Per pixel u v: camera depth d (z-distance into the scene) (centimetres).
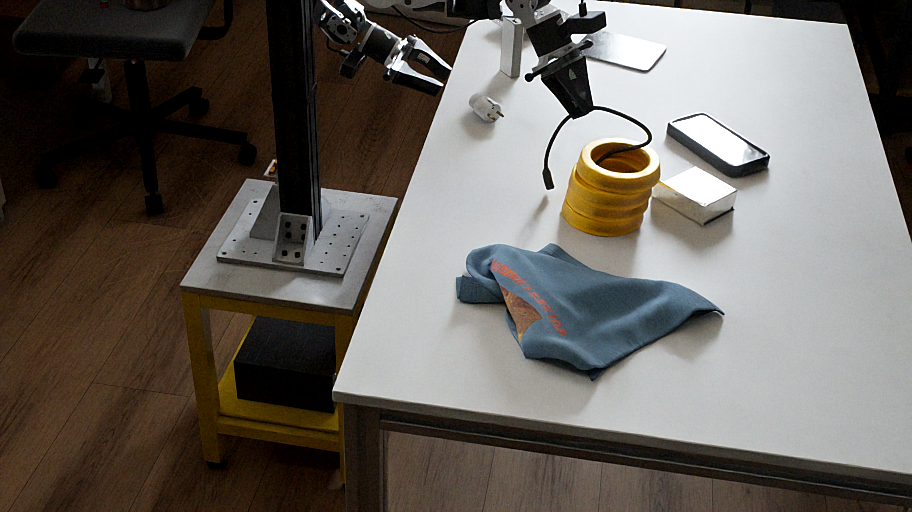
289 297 193.1
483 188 174.8
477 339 144.9
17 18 341.0
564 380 139.1
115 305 263.6
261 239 205.2
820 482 133.2
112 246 282.7
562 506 217.9
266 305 194.3
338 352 197.6
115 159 316.8
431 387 137.2
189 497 216.5
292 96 185.7
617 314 148.9
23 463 222.3
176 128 310.4
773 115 197.6
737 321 149.9
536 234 164.9
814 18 352.2
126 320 259.2
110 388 240.6
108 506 214.1
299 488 219.3
